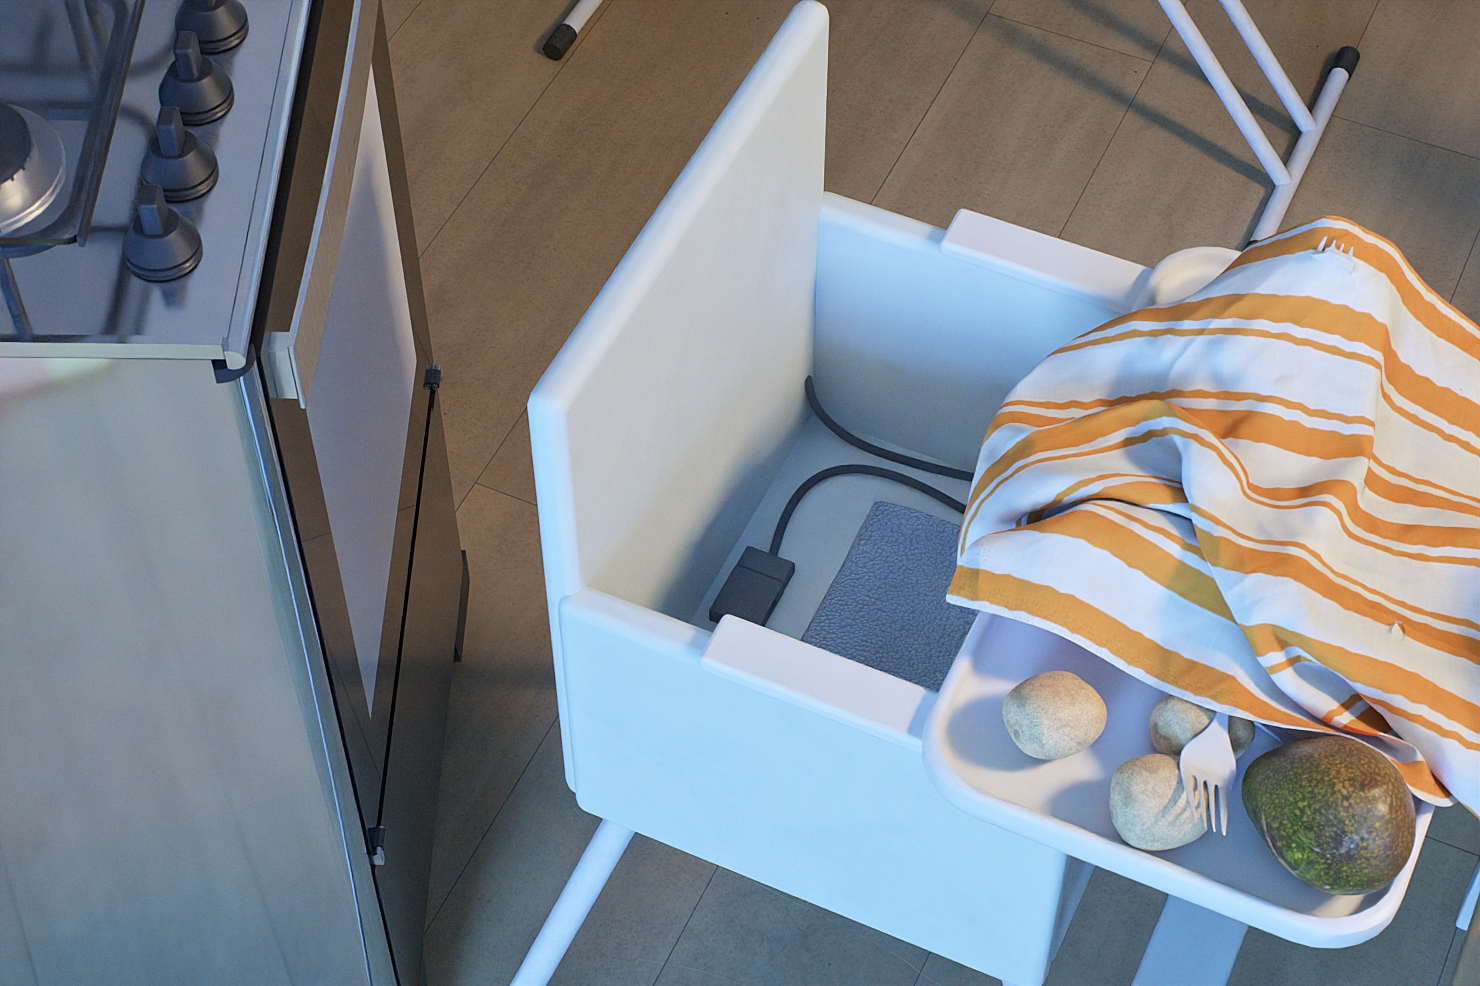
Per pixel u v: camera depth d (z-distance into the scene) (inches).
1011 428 54.77
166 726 63.43
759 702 53.91
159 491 56.07
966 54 108.56
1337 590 50.86
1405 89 106.97
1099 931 82.54
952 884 55.93
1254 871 50.10
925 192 103.46
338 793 66.05
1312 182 103.62
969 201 103.12
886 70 107.99
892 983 81.45
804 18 57.02
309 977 73.59
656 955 82.15
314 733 63.62
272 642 60.48
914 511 65.20
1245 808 50.11
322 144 60.75
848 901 58.55
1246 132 101.25
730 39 109.29
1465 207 102.66
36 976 73.94
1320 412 53.77
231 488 55.93
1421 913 82.84
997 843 53.86
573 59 108.59
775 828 57.56
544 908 83.25
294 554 58.53
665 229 53.02
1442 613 51.90
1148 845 49.68
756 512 65.84
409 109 106.77
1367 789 47.67
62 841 67.92
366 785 68.63
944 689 52.17
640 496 56.55
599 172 104.35
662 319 53.84
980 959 57.83
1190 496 51.70
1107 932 82.51
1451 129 105.46
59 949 72.62
